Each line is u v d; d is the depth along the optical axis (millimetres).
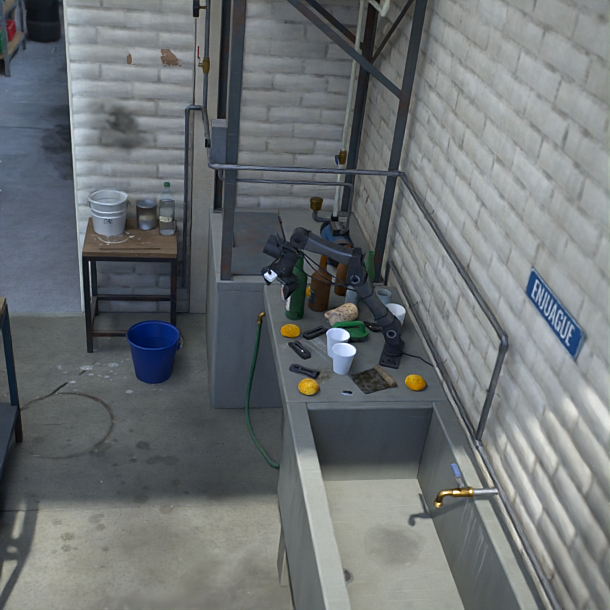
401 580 2580
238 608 2980
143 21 3777
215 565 3139
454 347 2826
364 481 2954
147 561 3124
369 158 4067
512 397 2346
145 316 4614
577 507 1969
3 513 3260
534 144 2221
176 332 4096
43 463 3525
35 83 8089
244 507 3417
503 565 2226
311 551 2252
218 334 3724
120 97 3962
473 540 2439
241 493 3486
